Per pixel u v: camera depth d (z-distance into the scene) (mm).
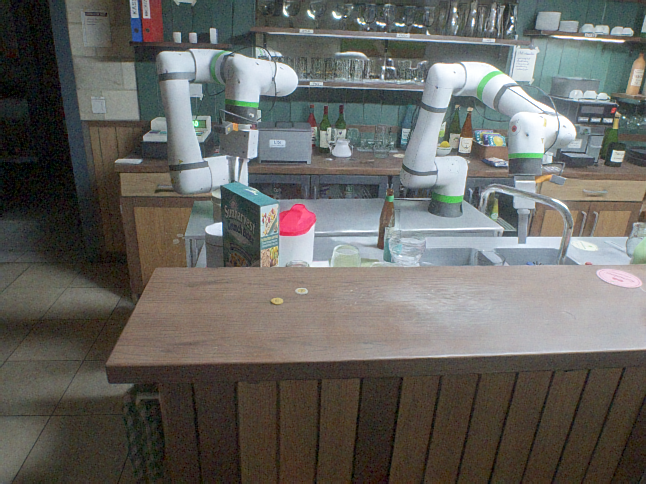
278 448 1142
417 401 1099
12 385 2198
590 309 931
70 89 2997
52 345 2507
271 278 1006
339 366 755
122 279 3242
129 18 2879
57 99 5483
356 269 1063
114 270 3364
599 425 1191
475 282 1024
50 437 1920
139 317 843
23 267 3347
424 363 769
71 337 2584
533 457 1213
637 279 1062
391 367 766
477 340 817
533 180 1437
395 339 811
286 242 1320
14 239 3806
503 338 825
